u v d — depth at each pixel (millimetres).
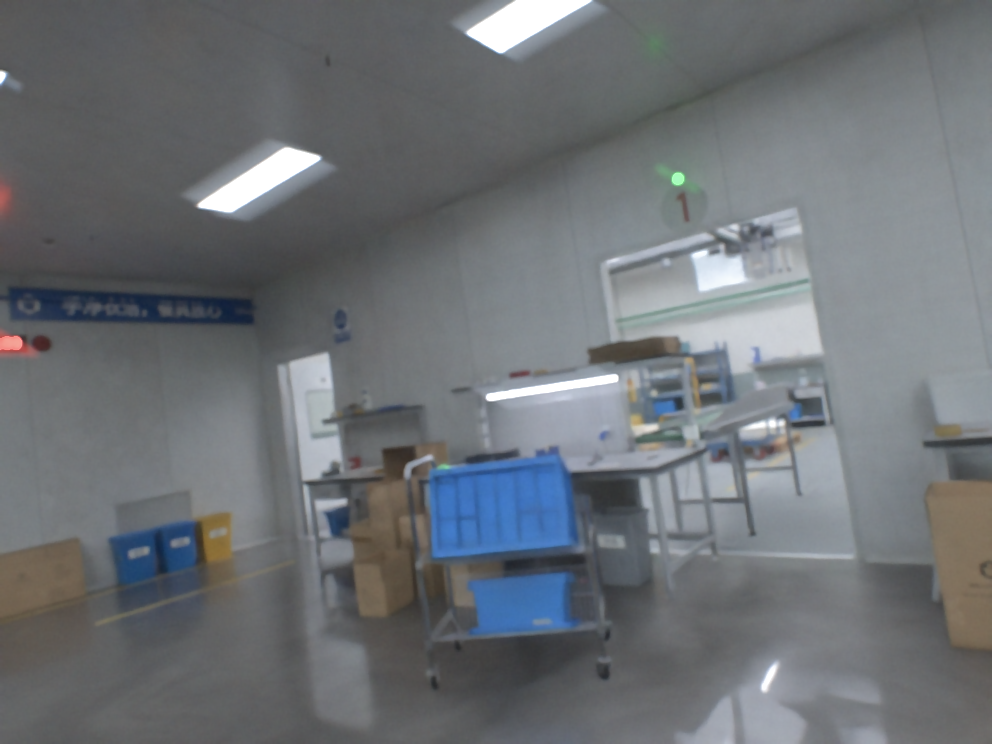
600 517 3891
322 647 3501
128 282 6597
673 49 3542
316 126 3867
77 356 6118
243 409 7401
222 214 5124
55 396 5921
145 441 6494
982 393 3068
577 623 2862
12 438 5607
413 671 2997
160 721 2805
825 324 3791
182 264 6348
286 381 7481
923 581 3213
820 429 11142
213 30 2825
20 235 4937
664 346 4103
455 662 3037
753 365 12453
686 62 3708
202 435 6972
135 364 6531
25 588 5388
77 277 6214
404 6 2851
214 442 7067
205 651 3696
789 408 5916
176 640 3986
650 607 3419
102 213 4740
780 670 2491
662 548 3547
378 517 4486
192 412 6924
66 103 3224
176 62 3020
